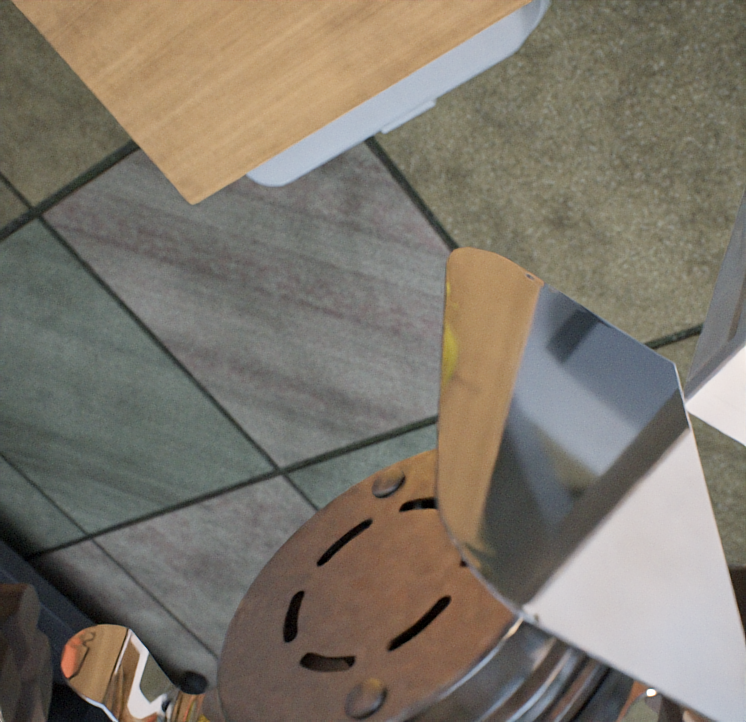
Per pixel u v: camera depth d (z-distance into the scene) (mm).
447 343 121
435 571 130
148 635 2815
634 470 124
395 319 1839
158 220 1880
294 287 1871
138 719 145
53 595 2630
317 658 141
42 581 2620
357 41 470
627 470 123
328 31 472
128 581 2678
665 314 1651
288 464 2181
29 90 1795
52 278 2068
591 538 109
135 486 2411
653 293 1634
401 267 1764
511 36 1076
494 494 105
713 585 116
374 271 1789
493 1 439
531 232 1639
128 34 508
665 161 1494
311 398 2035
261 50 489
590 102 1476
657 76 1423
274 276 1871
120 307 2056
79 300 2082
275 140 518
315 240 1790
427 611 125
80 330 2137
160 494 2398
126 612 2778
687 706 99
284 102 503
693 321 1642
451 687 115
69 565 2725
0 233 2047
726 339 542
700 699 100
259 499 2289
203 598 2612
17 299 2142
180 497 2380
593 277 1652
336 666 138
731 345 531
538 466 113
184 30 497
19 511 2643
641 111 1460
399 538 138
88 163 1853
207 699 154
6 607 127
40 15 519
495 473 108
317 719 122
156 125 536
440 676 116
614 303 1669
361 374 1950
